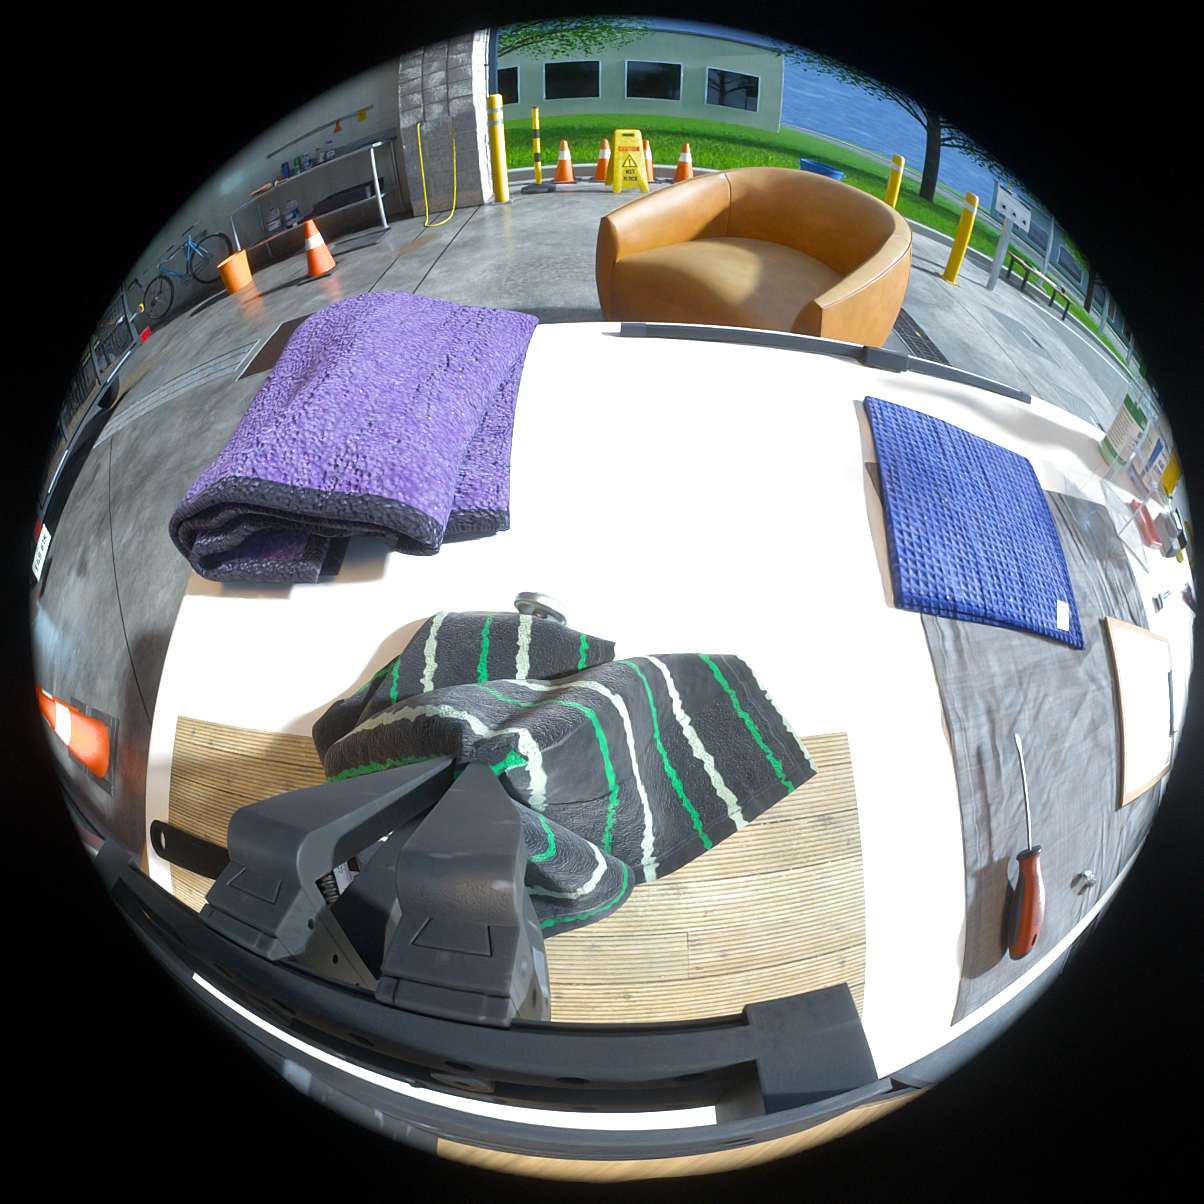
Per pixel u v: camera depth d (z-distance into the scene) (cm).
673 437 31.2
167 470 139.0
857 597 25.4
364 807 8.2
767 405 33.4
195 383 176.1
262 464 19.0
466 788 10.0
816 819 19.6
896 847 18.7
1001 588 25.1
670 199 112.9
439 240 234.9
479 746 13.0
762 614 24.9
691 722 21.6
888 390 35.8
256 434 19.8
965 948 15.0
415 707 15.9
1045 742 20.4
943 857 18.1
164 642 100.8
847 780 20.4
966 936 15.4
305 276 232.0
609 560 26.4
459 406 26.8
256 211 235.7
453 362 27.9
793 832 19.3
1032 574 25.6
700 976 16.2
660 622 24.6
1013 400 38.4
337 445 20.8
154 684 94.1
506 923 5.9
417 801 10.5
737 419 32.4
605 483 29.1
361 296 29.9
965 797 19.4
